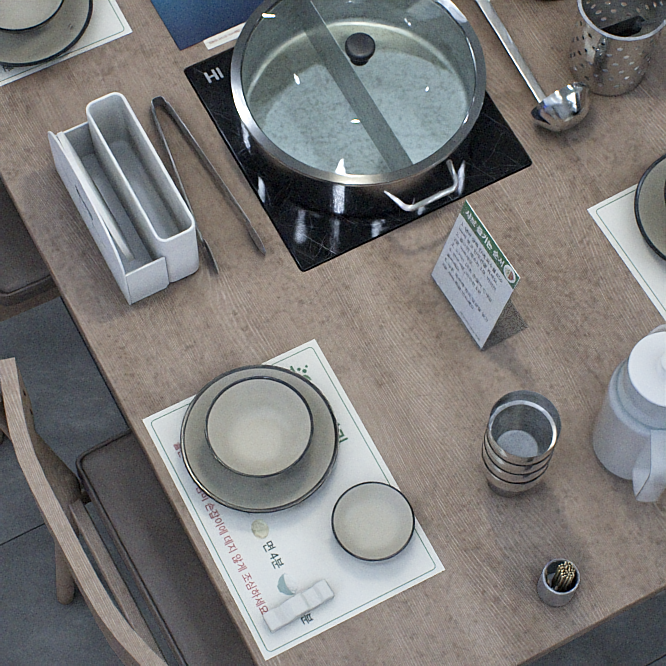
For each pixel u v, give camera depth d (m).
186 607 2.119
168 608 2.119
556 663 2.553
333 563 1.852
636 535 1.870
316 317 1.970
